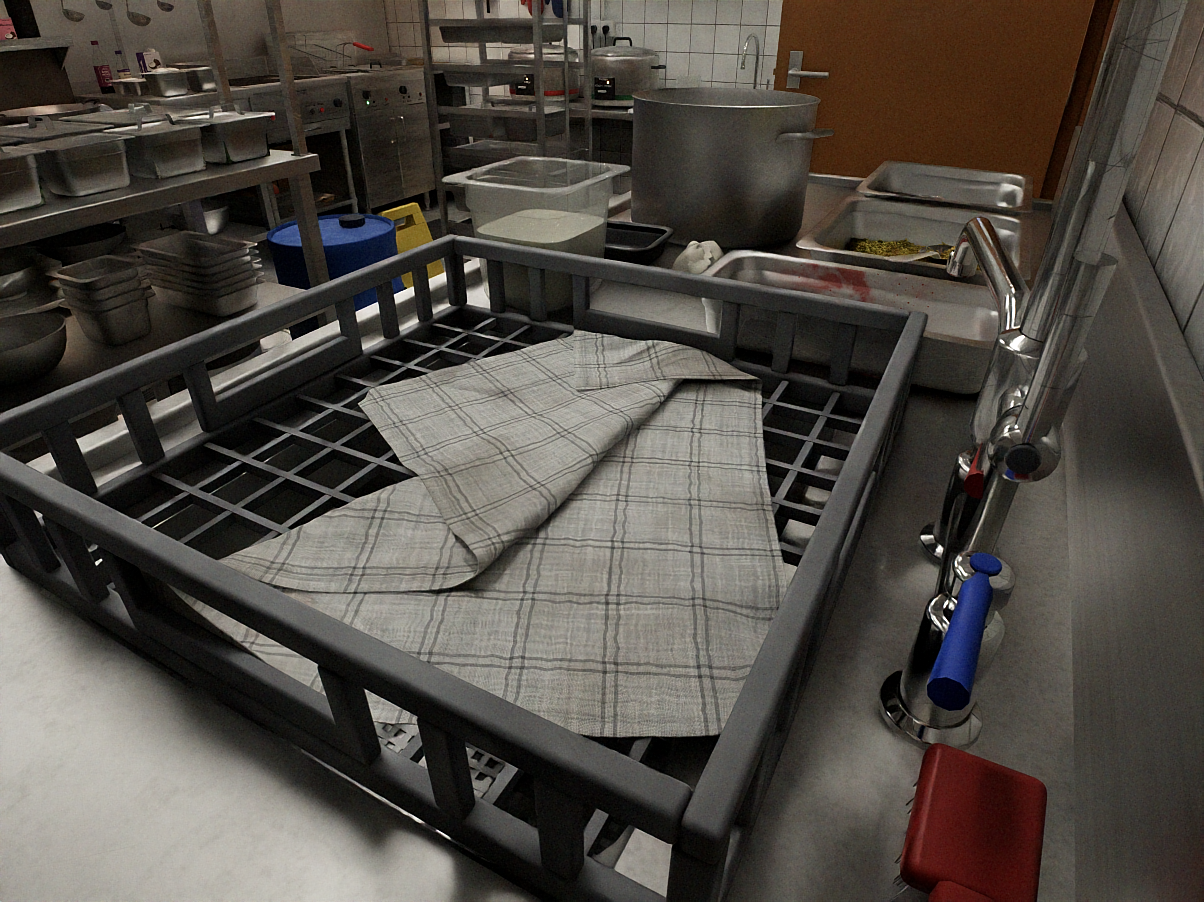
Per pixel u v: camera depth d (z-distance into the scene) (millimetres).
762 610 413
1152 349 408
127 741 351
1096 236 292
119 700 373
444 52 4911
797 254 1054
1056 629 418
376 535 459
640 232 1052
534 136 2825
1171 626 275
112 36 3502
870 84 2115
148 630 376
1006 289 389
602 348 702
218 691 367
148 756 345
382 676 267
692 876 230
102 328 1663
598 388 633
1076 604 422
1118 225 641
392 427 581
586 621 401
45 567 421
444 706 255
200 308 1865
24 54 3087
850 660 400
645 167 1070
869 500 475
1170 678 262
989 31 1914
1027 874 255
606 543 457
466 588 422
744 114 965
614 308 862
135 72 3648
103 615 404
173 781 333
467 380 654
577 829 260
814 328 688
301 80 3779
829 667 395
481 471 518
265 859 303
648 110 1025
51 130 1565
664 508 489
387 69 4379
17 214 1299
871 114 2152
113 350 1686
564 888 280
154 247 1918
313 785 333
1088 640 378
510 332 788
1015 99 1960
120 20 3513
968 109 2026
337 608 407
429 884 295
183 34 3811
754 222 1048
